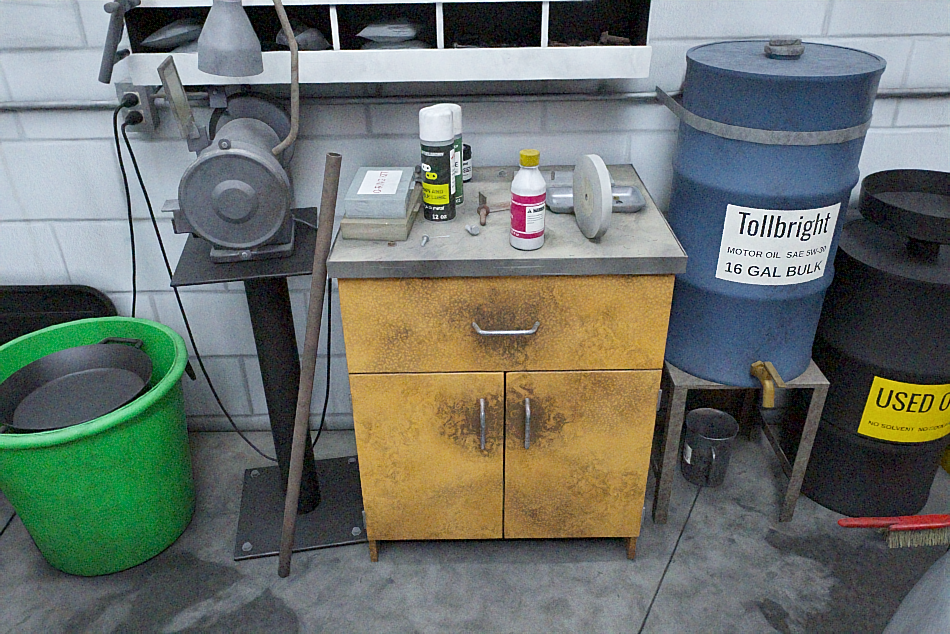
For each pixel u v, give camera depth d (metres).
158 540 1.740
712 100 1.395
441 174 1.407
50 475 1.508
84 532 1.617
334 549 1.776
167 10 1.589
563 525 1.655
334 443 2.118
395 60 1.448
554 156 1.756
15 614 1.628
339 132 1.726
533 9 1.590
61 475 1.513
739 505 1.884
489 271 1.322
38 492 1.536
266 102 1.555
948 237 1.490
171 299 1.946
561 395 1.476
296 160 1.760
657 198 1.810
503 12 1.593
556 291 1.359
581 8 1.589
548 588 1.668
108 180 1.783
